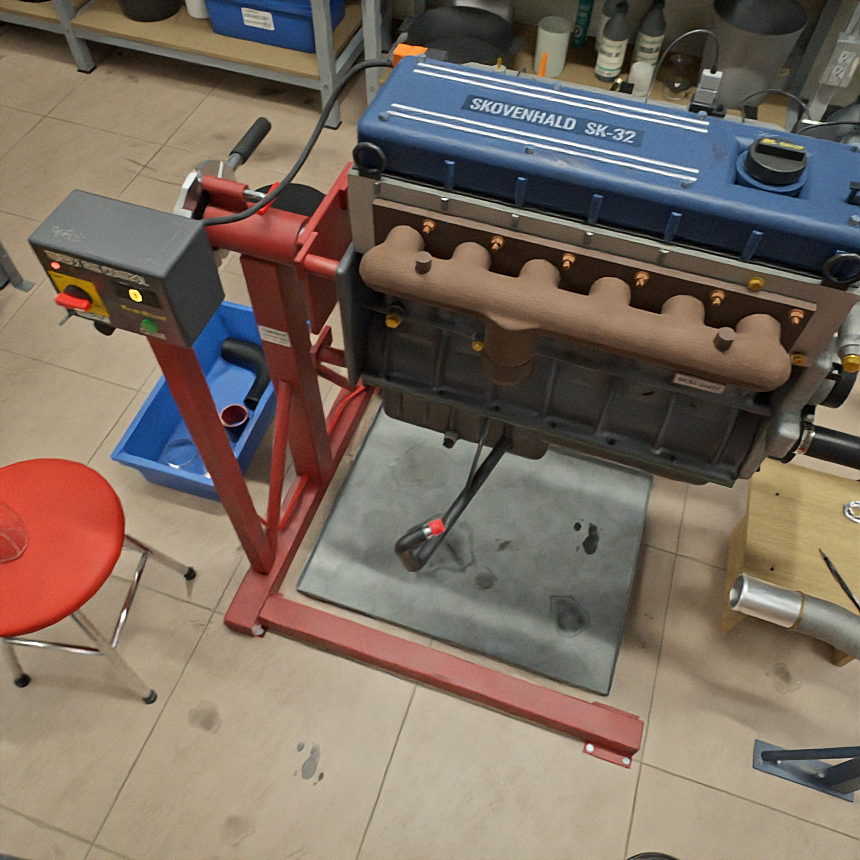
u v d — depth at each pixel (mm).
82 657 1644
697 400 1090
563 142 869
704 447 1140
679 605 1735
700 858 1449
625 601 1734
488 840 1460
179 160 2611
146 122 2730
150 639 1669
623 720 1527
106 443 1955
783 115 2483
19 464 1387
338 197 1143
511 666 1650
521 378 981
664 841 1464
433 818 1480
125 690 1607
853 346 875
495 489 1895
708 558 1802
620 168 849
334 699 1604
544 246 907
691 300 889
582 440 1186
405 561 1084
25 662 1636
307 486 1819
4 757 1528
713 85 1009
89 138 2671
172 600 1721
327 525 1828
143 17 2720
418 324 1156
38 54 2965
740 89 2427
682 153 867
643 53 2520
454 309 919
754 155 837
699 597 1747
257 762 1531
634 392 1119
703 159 861
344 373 2098
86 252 851
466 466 1932
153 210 893
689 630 1702
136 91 2837
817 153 873
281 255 1189
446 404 1231
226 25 2654
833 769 1510
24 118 2730
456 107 909
